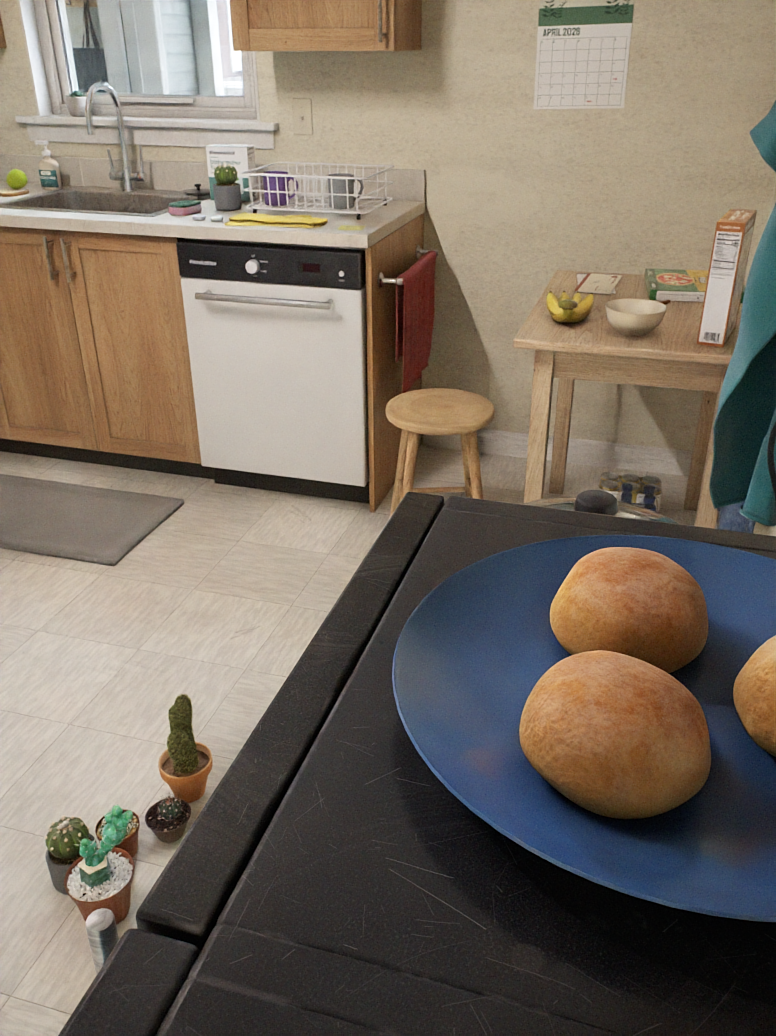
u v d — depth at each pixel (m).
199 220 2.819
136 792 1.925
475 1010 0.302
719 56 2.712
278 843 0.365
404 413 2.606
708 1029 0.297
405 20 2.741
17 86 3.398
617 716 0.357
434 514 0.624
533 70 2.870
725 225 2.060
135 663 2.323
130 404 3.156
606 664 0.380
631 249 3.021
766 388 1.668
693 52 2.726
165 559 2.789
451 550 0.573
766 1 2.622
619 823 0.364
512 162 3.008
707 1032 0.296
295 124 3.154
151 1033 0.300
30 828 1.841
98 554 2.783
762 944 0.324
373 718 0.431
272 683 2.246
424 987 0.309
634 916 0.334
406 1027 0.297
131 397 3.141
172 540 2.895
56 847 1.647
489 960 0.318
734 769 0.393
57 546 2.833
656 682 0.372
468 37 2.882
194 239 2.831
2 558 2.802
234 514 3.052
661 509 3.066
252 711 2.153
